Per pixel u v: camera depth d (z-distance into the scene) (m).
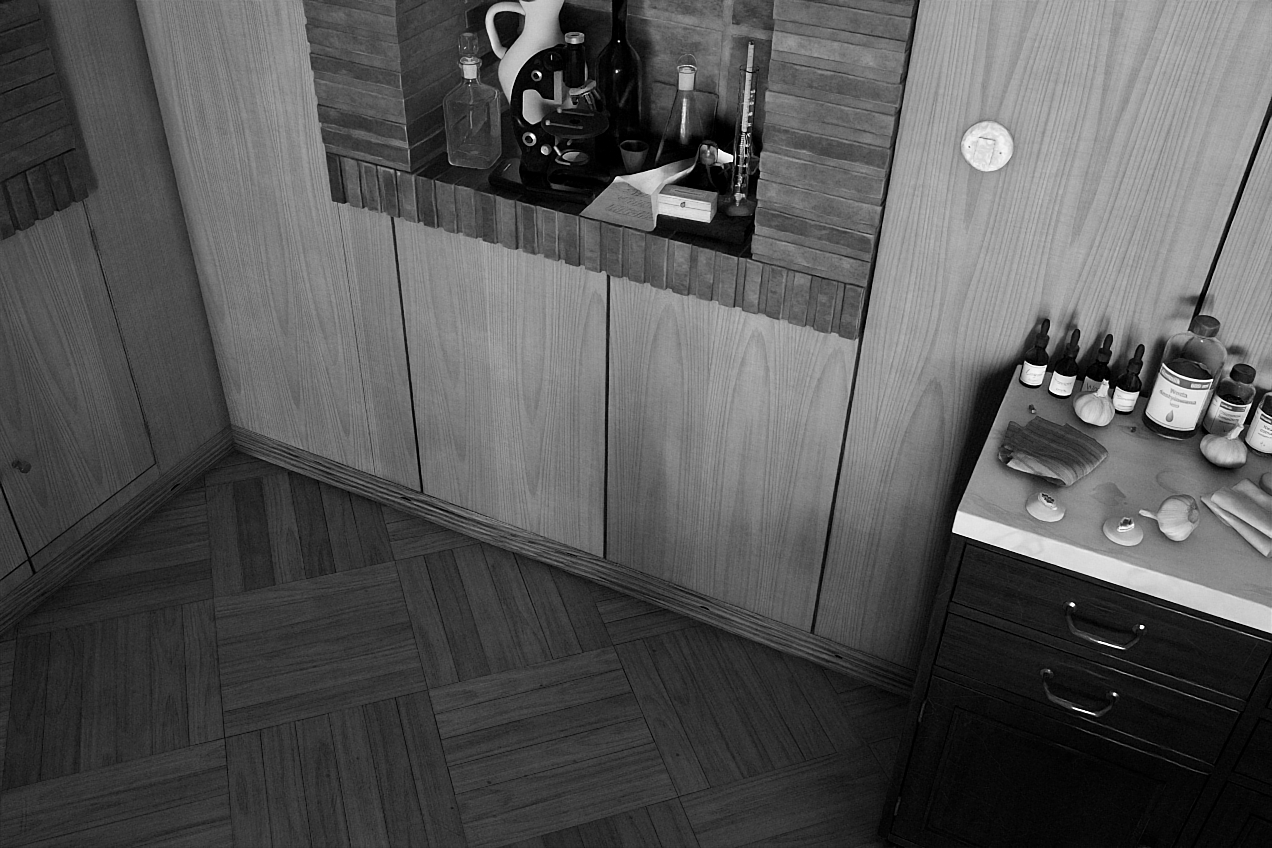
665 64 2.294
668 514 2.414
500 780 2.178
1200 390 1.648
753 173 2.213
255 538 2.683
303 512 2.759
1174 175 1.620
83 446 2.515
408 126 2.154
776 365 2.092
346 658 2.405
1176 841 1.729
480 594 2.560
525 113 2.268
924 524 2.135
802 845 2.086
